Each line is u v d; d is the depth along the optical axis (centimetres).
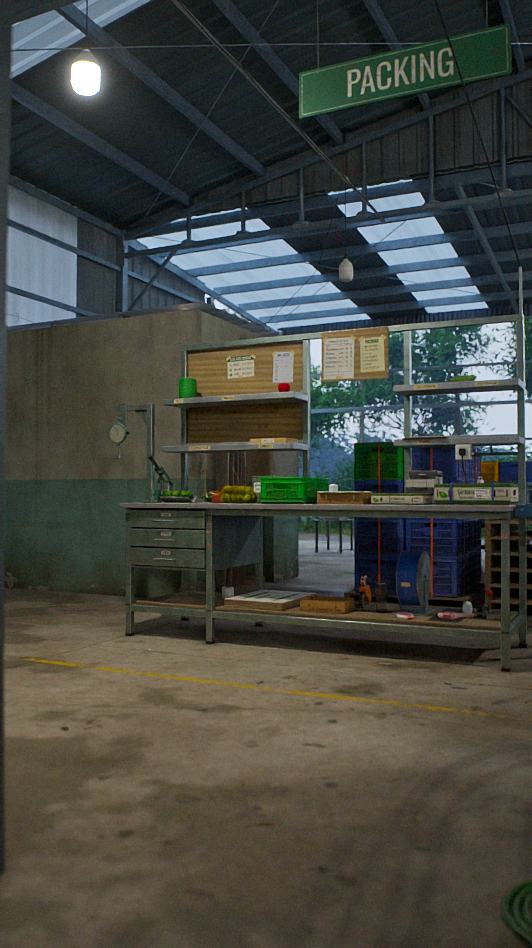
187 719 315.8
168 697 350.0
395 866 189.8
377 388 2606.7
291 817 219.5
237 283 1187.8
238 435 548.9
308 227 869.5
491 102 794.7
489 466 971.8
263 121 806.2
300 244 1025.8
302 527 2237.5
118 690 362.0
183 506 478.7
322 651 452.5
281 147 865.1
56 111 719.1
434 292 1197.1
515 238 979.5
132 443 692.0
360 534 624.9
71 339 724.2
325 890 178.2
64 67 664.1
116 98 721.6
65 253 892.5
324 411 1364.6
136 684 373.6
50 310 869.5
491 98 794.6
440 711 326.8
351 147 851.0
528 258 1011.7
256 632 514.4
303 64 721.5
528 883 177.7
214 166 879.9
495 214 912.3
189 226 938.7
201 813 222.2
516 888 175.3
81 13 599.9
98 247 947.6
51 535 729.6
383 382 2622.6
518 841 202.9
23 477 745.9
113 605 636.3
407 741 287.3
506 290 1107.4
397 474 613.4
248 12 637.9
